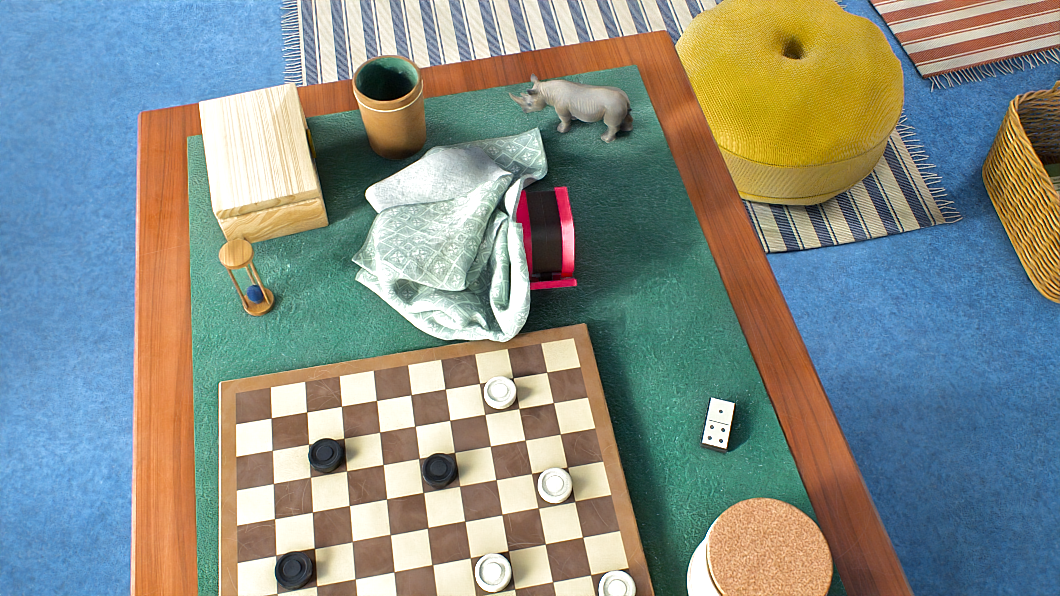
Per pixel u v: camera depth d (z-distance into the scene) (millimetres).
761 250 929
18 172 1947
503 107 1034
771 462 805
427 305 858
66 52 2143
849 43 1769
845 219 1866
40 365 1697
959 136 1995
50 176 1941
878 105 1735
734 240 935
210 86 2082
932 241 1844
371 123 948
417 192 932
